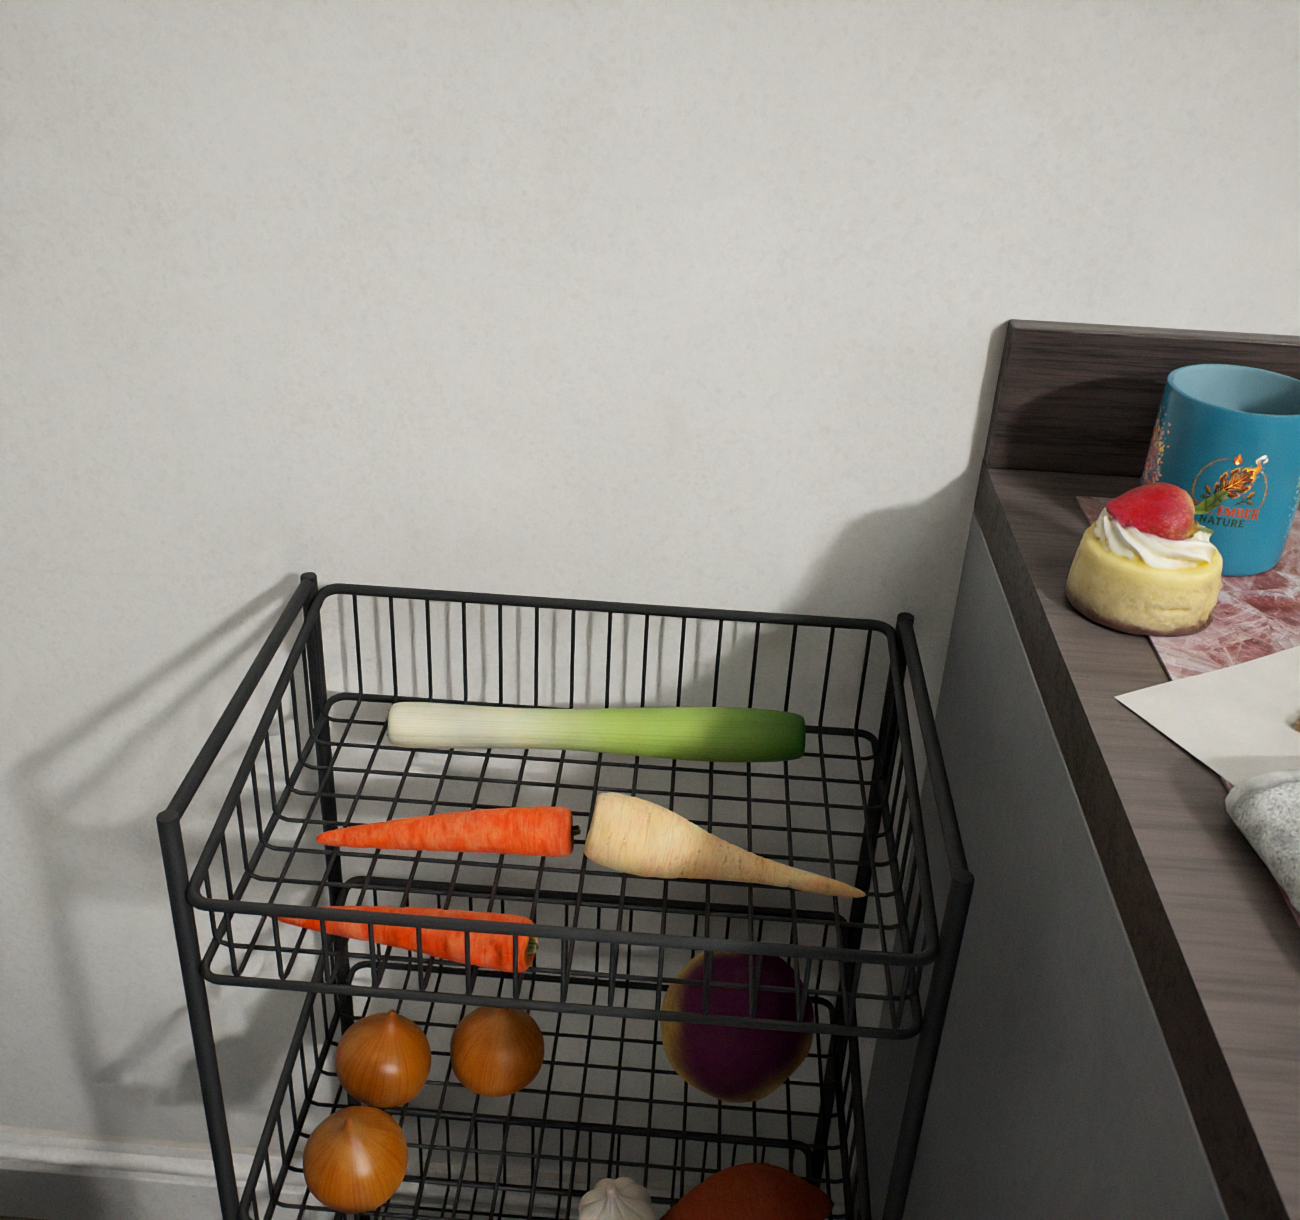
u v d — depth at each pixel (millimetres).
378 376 939
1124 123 825
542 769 1095
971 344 899
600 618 1022
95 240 906
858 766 987
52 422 974
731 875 858
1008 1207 737
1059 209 852
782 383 921
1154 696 673
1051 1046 678
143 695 1087
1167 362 876
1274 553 788
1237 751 632
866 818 933
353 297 913
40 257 915
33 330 941
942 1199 900
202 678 1075
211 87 853
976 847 872
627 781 1095
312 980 1047
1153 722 653
